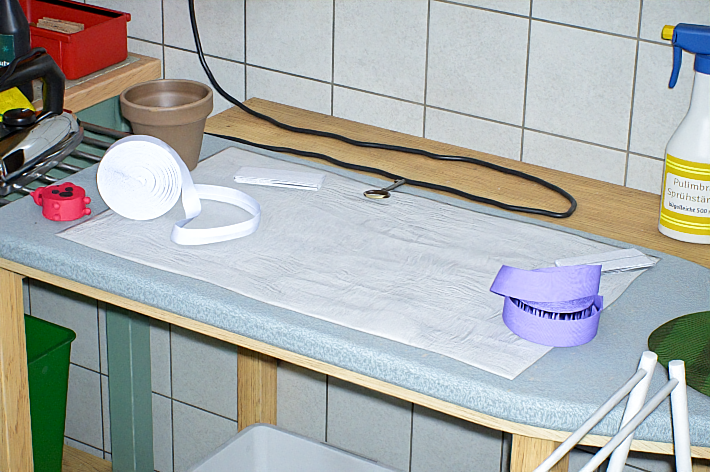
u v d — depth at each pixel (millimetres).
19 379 2131
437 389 1712
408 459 2587
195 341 2746
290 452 2580
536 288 1767
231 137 2330
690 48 1987
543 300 1765
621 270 1917
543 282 1767
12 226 2006
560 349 1756
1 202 2099
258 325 1813
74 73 2467
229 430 2772
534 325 1753
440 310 1829
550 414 1660
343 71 2413
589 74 2206
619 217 2128
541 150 2282
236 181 2131
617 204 2165
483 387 1685
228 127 2385
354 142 2329
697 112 2013
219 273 1899
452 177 2235
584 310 1771
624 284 1896
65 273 1946
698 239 2054
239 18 2481
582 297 1779
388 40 2355
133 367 2742
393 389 1748
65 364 2739
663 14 2122
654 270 1934
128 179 2006
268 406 2661
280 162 2204
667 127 2171
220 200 2078
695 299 1869
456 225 2034
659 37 2136
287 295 1853
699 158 2015
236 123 2400
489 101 2300
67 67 2463
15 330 2102
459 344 1758
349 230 2015
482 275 1910
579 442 1671
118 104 2563
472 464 2524
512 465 1723
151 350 2807
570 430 1664
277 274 1901
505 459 2488
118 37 2530
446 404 1717
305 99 2466
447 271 1918
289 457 2584
